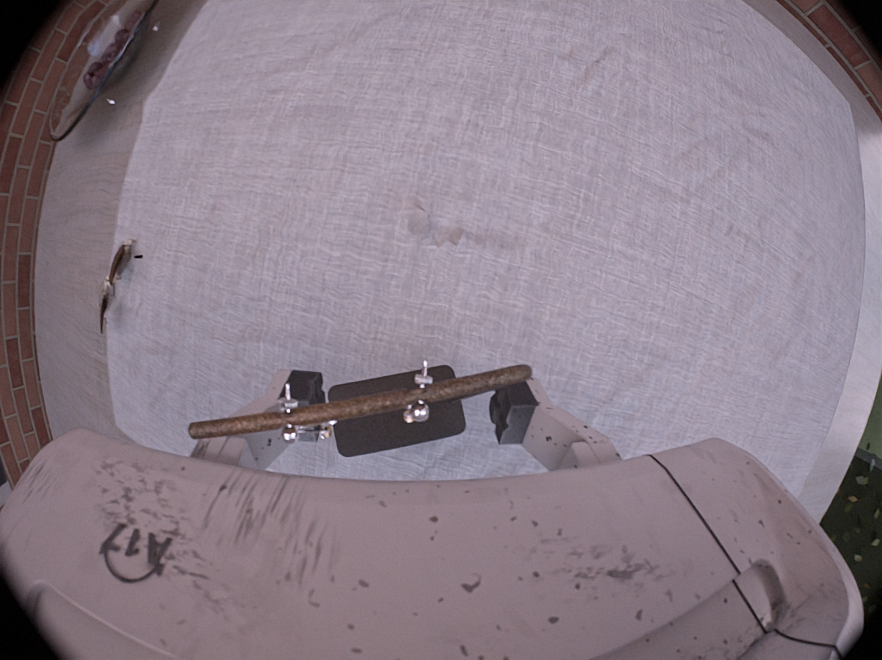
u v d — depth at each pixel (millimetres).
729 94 182
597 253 218
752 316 216
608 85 195
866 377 210
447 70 202
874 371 207
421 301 230
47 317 267
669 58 183
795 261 203
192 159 220
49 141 330
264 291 235
